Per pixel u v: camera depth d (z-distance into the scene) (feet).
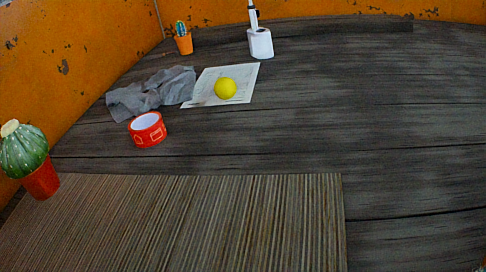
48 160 2.058
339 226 1.489
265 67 3.358
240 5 4.903
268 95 2.795
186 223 1.697
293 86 2.863
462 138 1.811
